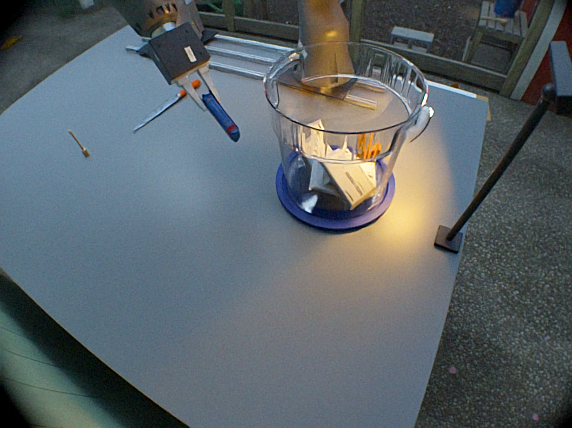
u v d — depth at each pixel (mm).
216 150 943
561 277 1499
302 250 730
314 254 723
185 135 990
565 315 1379
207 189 852
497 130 2185
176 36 549
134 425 673
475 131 956
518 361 1280
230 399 551
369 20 3323
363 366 578
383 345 599
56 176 912
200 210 811
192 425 525
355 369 576
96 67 1314
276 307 653
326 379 568
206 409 541
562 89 312
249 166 898
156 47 535
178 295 676
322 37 952
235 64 1240
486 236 1671
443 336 1375
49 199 857
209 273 704
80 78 1267
